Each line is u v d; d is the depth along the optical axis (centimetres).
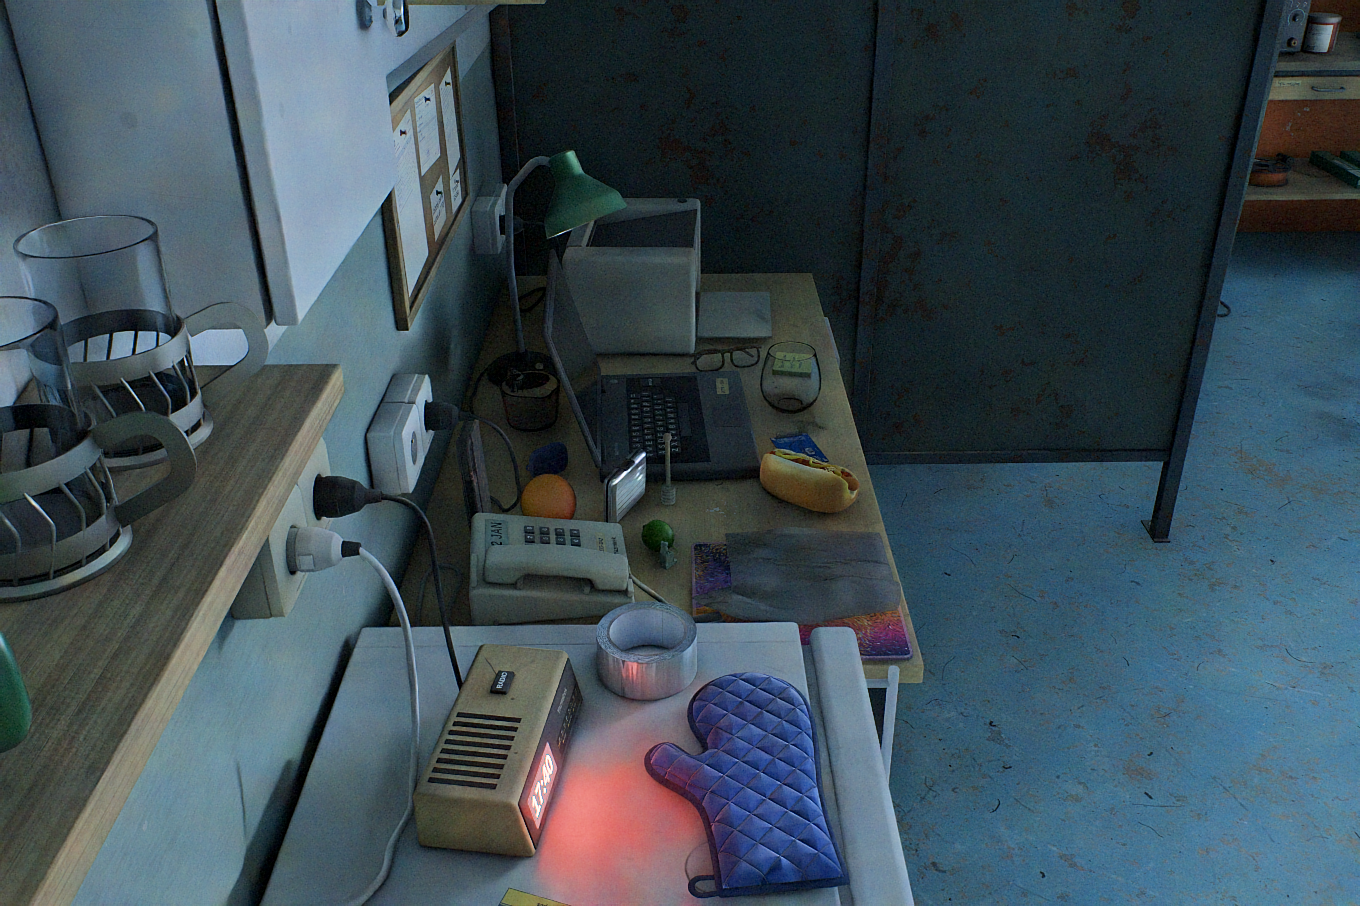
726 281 252.0
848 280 269.8
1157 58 247.5
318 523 108.0
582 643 131.8
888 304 272.6
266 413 65.7
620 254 211.0
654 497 176.0
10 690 38.0
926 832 218.5
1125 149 256.4
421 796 103.1
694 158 256.3
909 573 289.9
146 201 71.8
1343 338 409.4
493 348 222.9
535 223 222.0
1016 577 288.1
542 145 254.6
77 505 50.8
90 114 69.3
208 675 94.5
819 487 168.2
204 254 73.4
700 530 168.2
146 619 49.5
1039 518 311.0
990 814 222.2
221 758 97.0
